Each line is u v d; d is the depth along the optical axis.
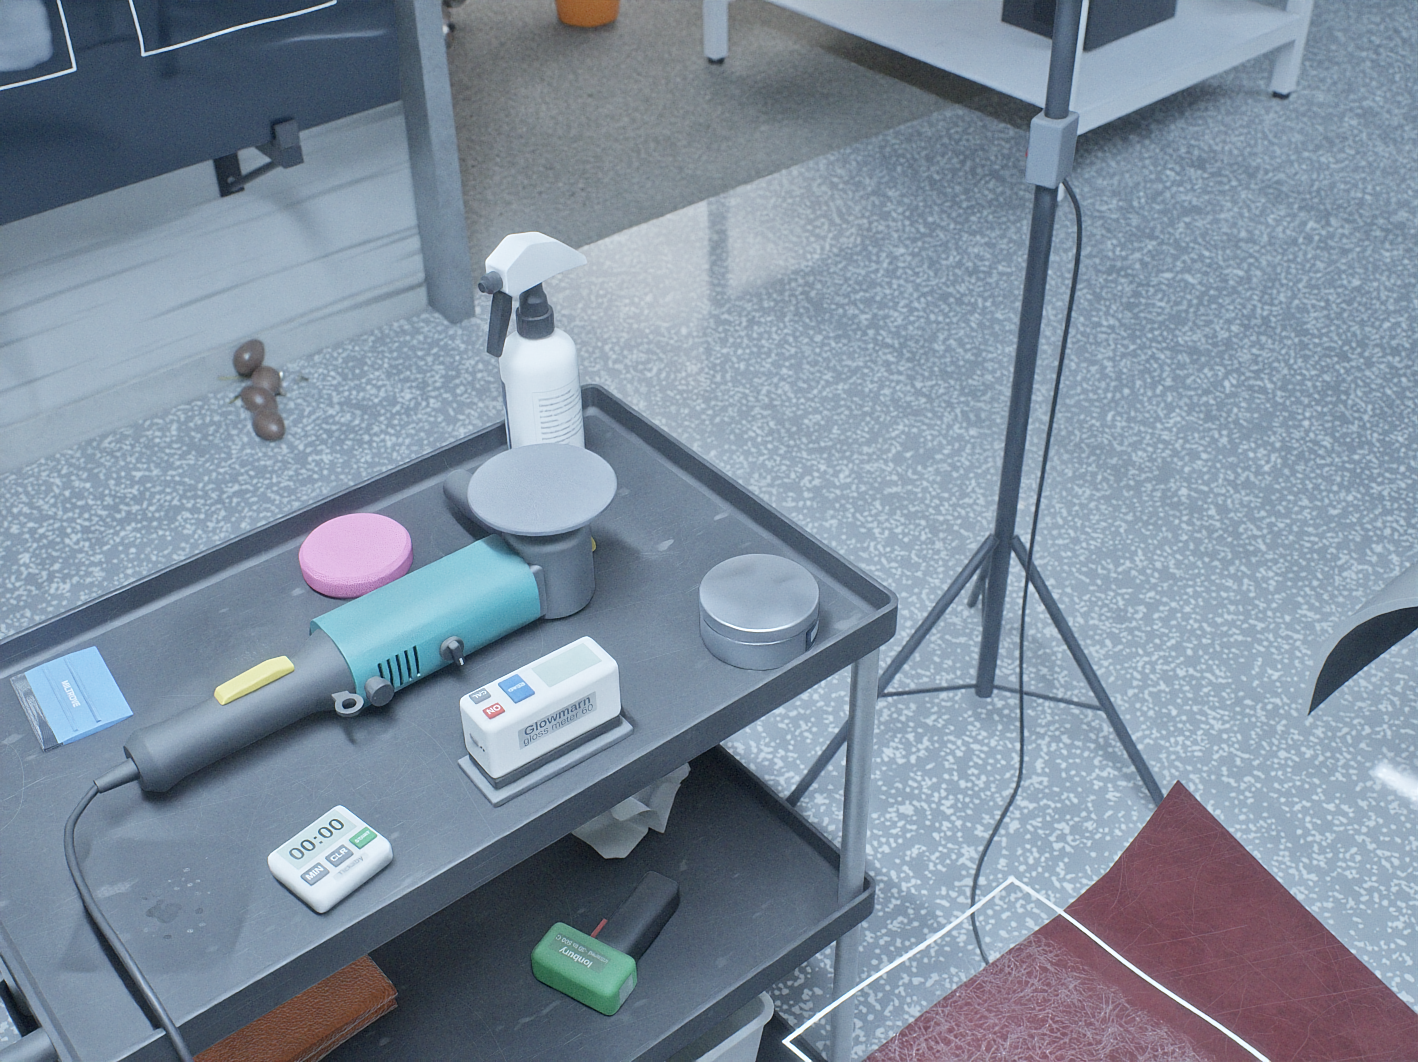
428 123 3.202
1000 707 2.530
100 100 2.532
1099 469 3.027
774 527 1.471
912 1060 1.057
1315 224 3.788
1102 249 3.705
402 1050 1.483
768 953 1.563
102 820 1.220
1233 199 3.896
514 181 4.033
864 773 1.481
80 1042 1.065
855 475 3.024
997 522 2.187
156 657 1.365
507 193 3.980
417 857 1.187
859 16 4.248
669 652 1.360
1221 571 2.785
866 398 3.230
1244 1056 1.049
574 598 1.379
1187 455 3.058
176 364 3.206
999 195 3.929
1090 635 2.660
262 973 1.071
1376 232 3.753
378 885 1.167
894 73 4.539
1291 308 3.484
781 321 3.472
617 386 3.279
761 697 1.293
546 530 1.295
